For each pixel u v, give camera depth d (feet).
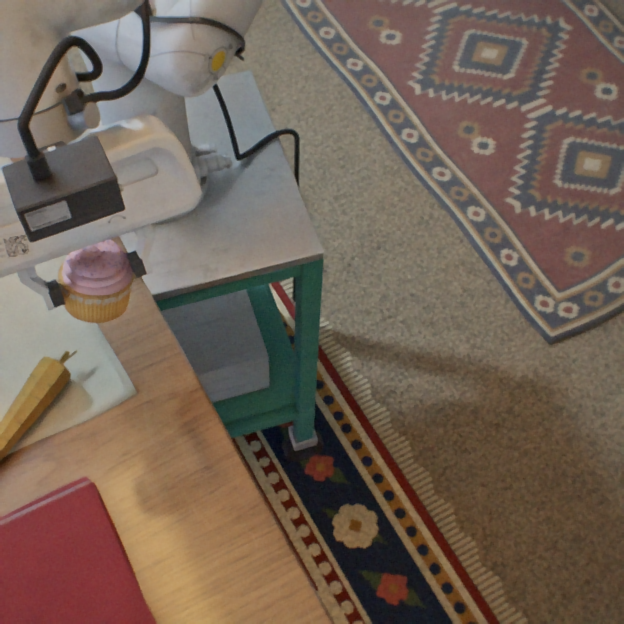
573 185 6.380
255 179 3.704
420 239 6.149
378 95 6.801
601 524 5.120
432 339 5.741
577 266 6.007
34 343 2.820
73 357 2.795
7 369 2.773
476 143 6.575
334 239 6.144
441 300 5.895
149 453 2.635
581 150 6.551
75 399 2.721
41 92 1.831
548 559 5.014
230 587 2.436
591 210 6.265
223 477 2.598
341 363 5.637
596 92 6.854
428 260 6.059
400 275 5.994
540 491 5.220
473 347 5.713
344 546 5.021
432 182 6.367
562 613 4.862
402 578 4.931
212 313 4.574
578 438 5.394
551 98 6.819
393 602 4.864
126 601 2.378
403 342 5.728
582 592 4.921
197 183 2.332
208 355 4.448
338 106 6.786
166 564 2.467
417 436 5.393
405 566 4.966
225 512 2.544
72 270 2.402
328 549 5.012
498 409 5.490
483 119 6.702
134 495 2.568
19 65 1.982
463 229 6.155
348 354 5.674
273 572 2.457
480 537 5.076
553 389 5.563
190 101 3.928
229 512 2.544
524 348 5.712
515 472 5.279
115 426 2.679
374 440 5.354
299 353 4.175
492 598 4.893
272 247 3.526
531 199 6.310
